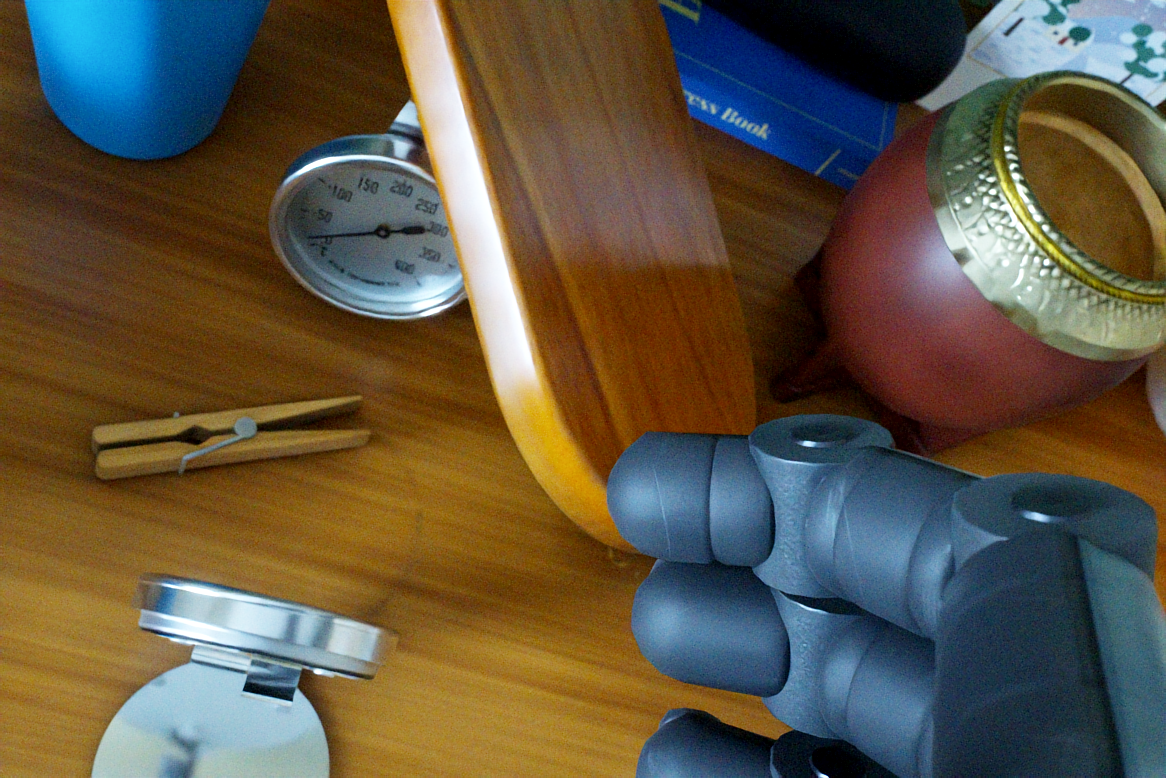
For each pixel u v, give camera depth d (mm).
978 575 102
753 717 375
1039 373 345
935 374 358
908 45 450
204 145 383
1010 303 332
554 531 375
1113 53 475
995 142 334
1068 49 478
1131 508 109
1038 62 486
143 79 327
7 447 326
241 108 393
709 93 454
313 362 367
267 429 348
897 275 351
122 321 351
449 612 352
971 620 96
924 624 115
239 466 346
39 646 309
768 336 438
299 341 368
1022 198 326
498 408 385
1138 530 104
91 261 354
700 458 132
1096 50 475
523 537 370
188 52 323
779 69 469
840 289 376
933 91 511
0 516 318
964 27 470
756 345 434
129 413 341
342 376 369
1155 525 105
